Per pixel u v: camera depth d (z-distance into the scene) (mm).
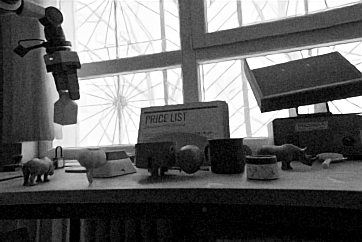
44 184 570
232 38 1378
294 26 1298
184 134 763
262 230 469
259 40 1358
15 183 630
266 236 441
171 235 1377
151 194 432
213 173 569
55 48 656
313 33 1291
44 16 640
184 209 454
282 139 792
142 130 849
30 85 1438
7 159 1585
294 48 1315
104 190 456
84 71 1639
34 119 1398
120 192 447
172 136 773
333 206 360
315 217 399
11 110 1437
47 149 1666
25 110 1415
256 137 1341
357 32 1242
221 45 1411
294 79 918
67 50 673
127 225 1352
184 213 454
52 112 1395
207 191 407
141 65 1535
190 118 818
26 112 1401
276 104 815
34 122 1395
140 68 1535
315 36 1287
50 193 485
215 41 1402
